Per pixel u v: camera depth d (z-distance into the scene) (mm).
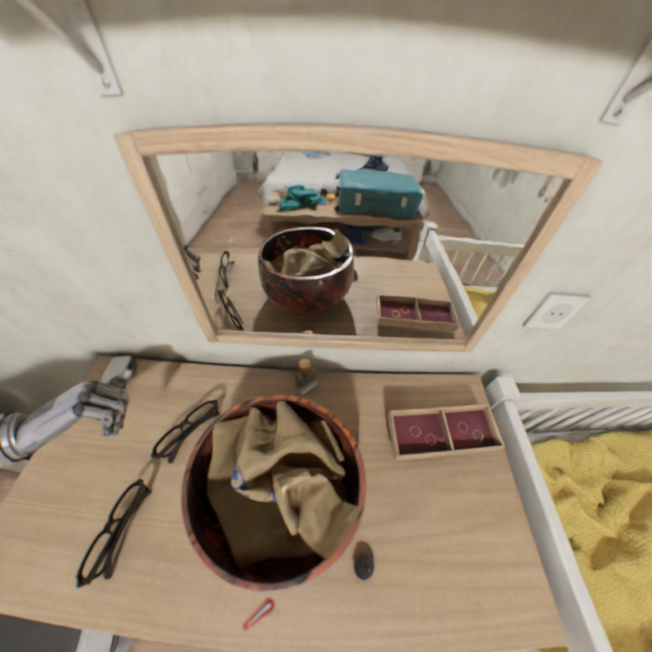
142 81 200
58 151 241
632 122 205
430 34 175
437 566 325
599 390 649
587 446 606
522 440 435
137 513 354
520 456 426
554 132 219
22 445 260
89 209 295
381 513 373
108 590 289
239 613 286
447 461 427
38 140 232
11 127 221
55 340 535
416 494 392
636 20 156
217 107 219
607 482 572
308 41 182
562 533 335
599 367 552
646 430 683
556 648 357
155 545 329
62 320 475
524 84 194
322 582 312
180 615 280
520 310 413
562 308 394
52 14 163
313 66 195
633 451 622
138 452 416
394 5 164
